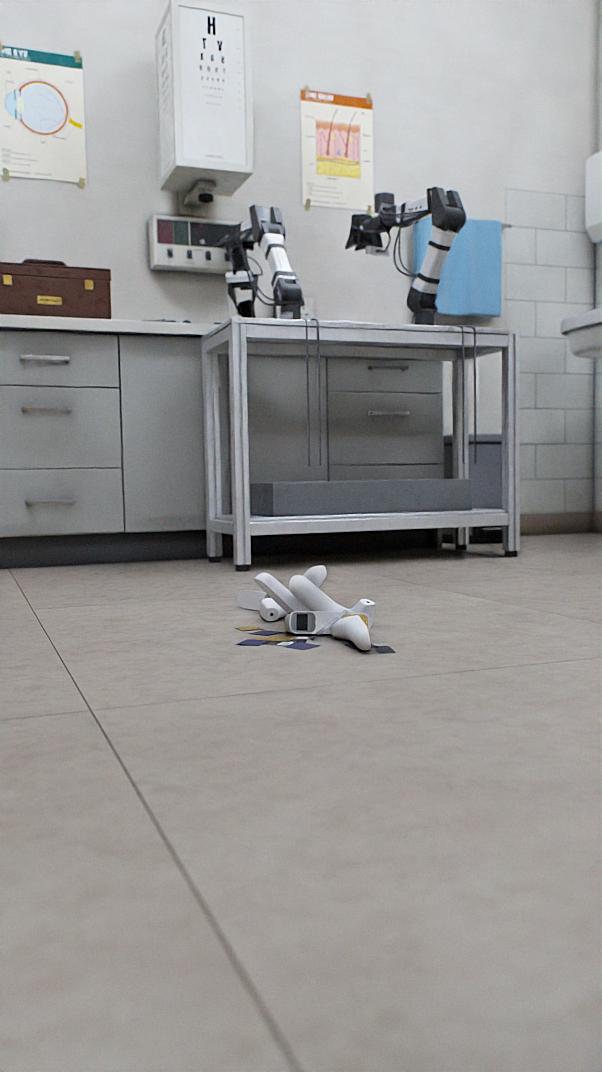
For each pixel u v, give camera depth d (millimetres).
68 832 674
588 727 926
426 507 2824
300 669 1232
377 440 3144
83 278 2807
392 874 592
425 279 2854
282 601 1522
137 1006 450
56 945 511
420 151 3598
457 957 489
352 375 3098
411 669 1219
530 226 3793
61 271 2783
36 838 664
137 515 2867
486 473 3440
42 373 2744
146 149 3227
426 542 3306
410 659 1286
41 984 472
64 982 473
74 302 2801
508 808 705
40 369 2742
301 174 3432
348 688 1115
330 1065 402
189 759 843
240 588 2168
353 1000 451
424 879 584
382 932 517
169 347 2874
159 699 1078
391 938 510
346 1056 408
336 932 518
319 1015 439
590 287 3913
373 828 669
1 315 2672
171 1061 407
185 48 2928
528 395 3835
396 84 3547
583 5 3822
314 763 824
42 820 699
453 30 3620
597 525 3952
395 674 1190
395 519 2718
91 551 2888
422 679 1158
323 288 3488
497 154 3719
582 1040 417
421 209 2862
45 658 1345
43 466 2760
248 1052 413
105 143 3177
